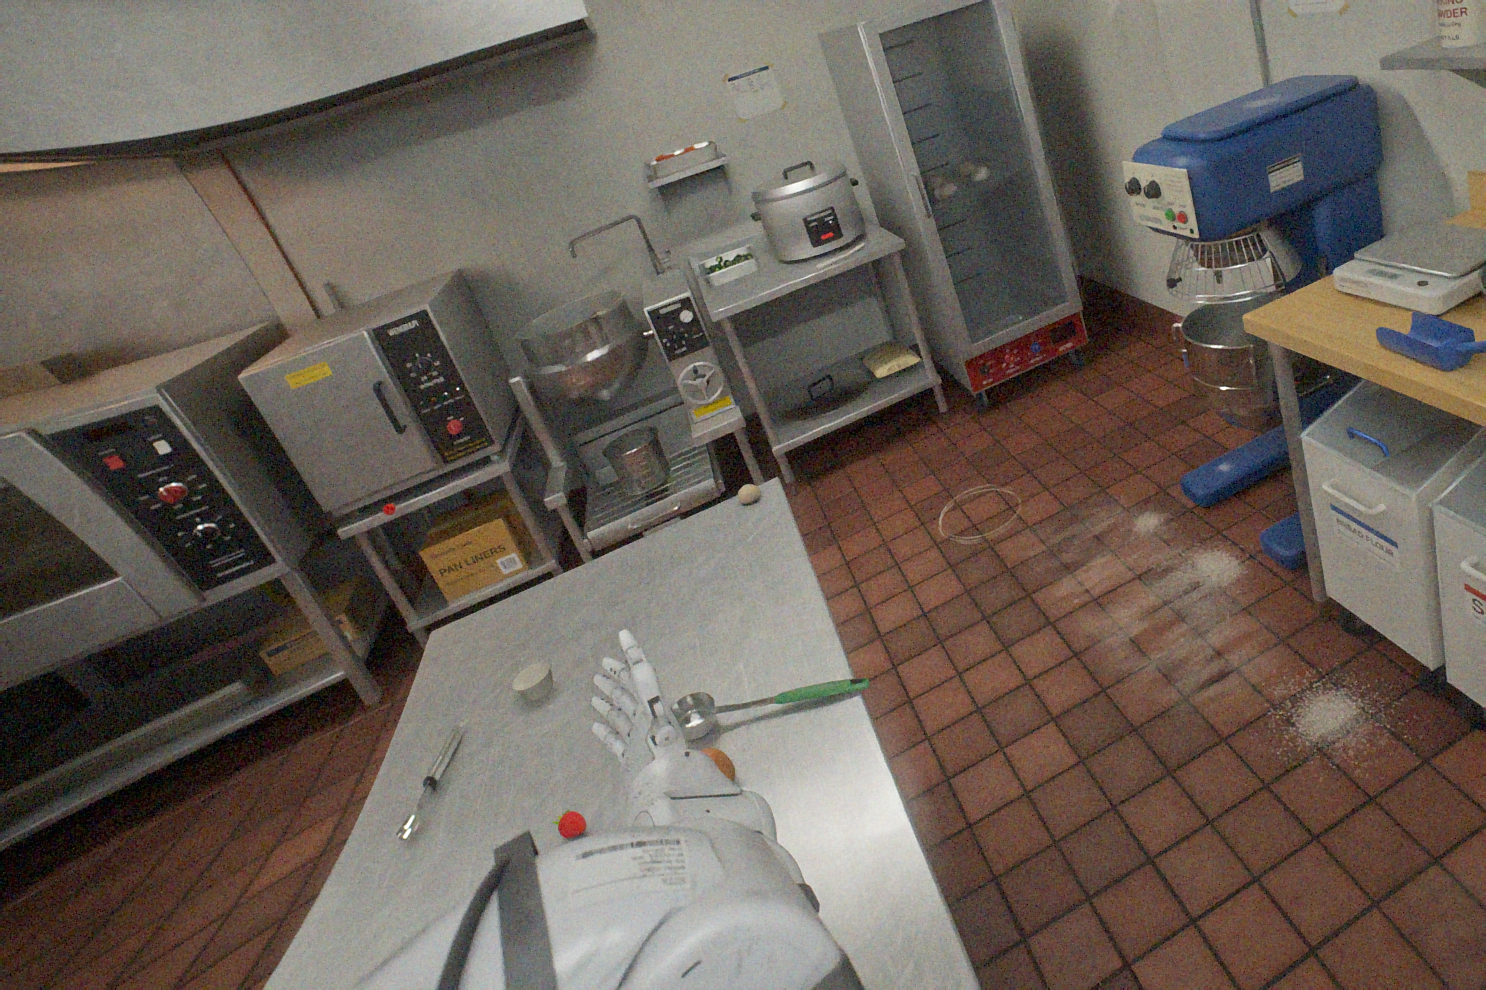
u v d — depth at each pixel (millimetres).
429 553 3224
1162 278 3930
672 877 329
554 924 306
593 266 3867
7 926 2861
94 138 2399
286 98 2499
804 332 4284
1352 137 2307
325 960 1113
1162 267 3892
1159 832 1867
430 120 3512
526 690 1425
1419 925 1569
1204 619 2402
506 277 3750
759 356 4230
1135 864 1816
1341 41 2460
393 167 3501
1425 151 2332
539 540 3326
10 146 2371
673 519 3540
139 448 2659
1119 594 2588
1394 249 1924
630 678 828
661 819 625
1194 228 2214
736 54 3880
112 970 2535
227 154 3296
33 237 3205
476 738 1389
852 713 1214
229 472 2772
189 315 3368
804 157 4090
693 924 311
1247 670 2200
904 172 3453
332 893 1197
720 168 3959
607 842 340
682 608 1570
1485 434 1771
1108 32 3580
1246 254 2349
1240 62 2895
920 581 2918
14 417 2676
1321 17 2495
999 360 3802
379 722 3043
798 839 1045
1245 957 1592
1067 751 2133
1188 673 2246
